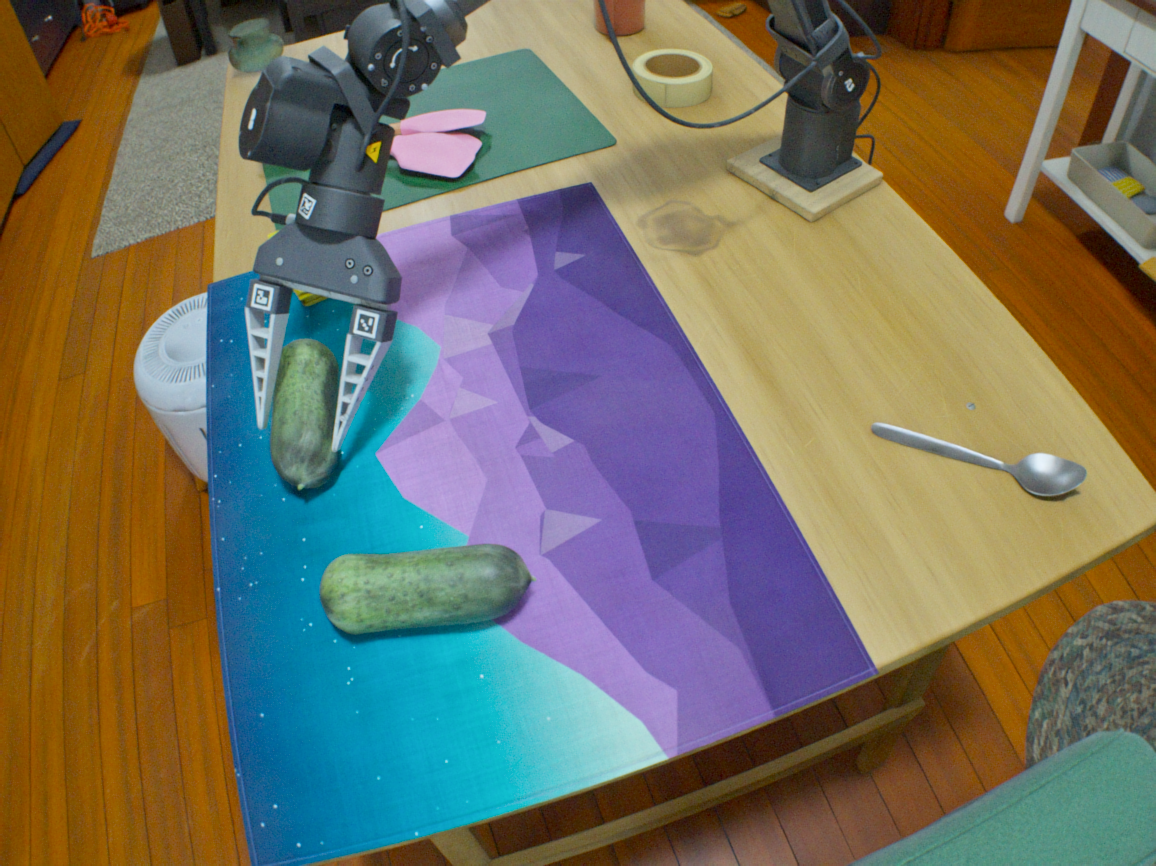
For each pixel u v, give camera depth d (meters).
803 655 0.507
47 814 1.080
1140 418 1.528
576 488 0.600
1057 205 2.026
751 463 0.608
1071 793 0.547
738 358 0.680
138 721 1.202
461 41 0.519
